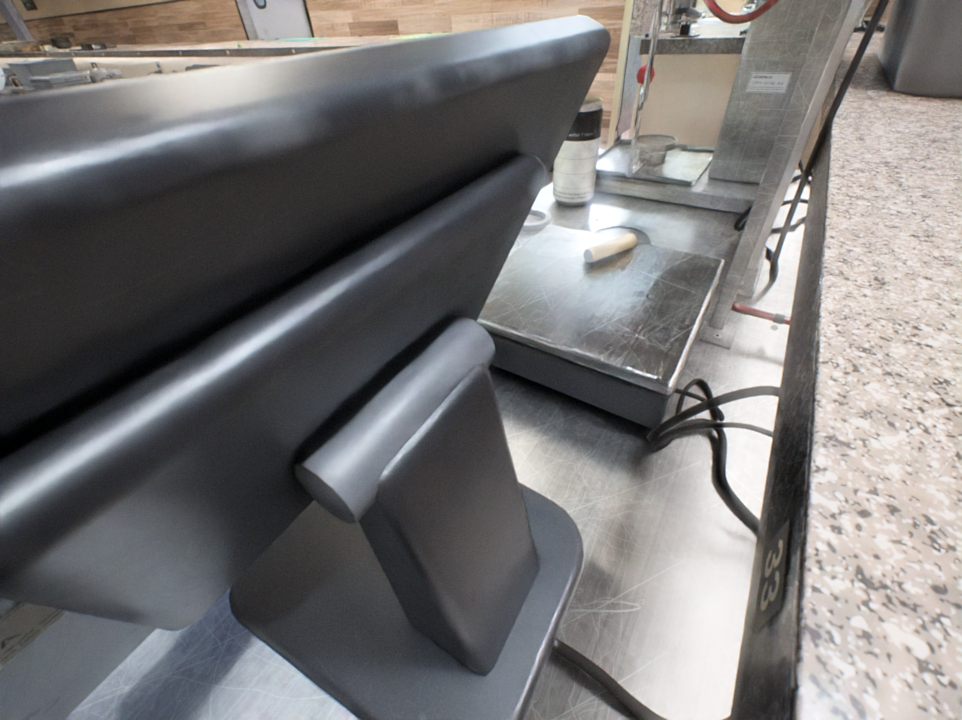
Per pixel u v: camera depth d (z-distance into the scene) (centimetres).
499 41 14.4
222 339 9.4
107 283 6.9
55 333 6.7
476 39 13.8
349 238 12.1
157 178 6.6
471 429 19.0
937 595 10.3
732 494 33.9
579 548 30.0
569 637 27.6
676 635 27.3
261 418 10.4
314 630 26.8
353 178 10.5
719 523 32.9
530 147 20.7
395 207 13.2
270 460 12.7
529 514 32.1
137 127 6.5
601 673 24.7
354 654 25.7
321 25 419.6
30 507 6.8
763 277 60.3
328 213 10.6
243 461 11.1
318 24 421.0
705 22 511.6
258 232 9.0
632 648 26.9
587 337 40.1
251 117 7.7
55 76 345.9
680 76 146.9
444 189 15.4
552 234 58.2
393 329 14.7
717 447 38.4
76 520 7.2
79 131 6.1
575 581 28.5
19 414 7.0
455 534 19.1
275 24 466.1
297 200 9.4
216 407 8.8
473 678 24.4
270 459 12.6
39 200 5.6
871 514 11.9
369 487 14.8
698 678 25.6
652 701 24.9
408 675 24.7
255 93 8.0
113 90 6.8
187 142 6.9
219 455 9.8
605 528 33.1
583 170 79.7
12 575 6.8
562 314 43.2
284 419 11.7
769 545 14.0
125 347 8.0
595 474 36.9
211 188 7.4
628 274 48.7
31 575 7.1
